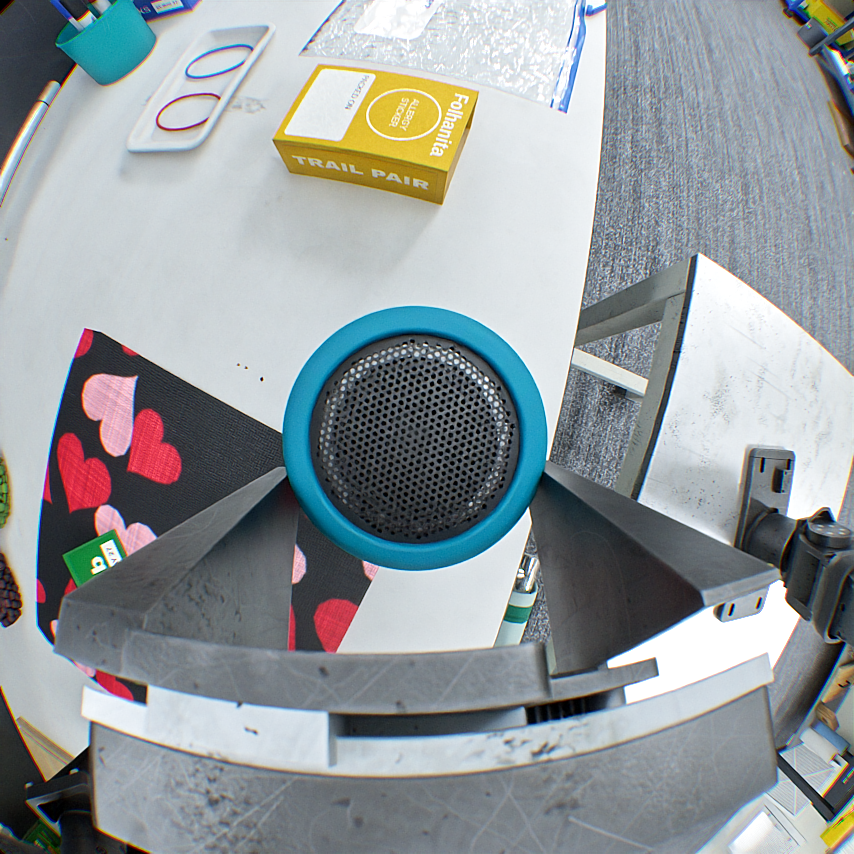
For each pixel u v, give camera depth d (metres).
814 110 1.063
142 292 0.218
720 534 0.342
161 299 0.219
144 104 0.202
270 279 0.223
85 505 0.224
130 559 0.061
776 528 0.299
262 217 0.219
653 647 0.348
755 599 0.342
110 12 0.115
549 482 0.121
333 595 0.237
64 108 0.192
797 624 1.246
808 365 0.335
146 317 0.219
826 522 0.248
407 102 0.178
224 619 0.070
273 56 0.207
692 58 1.027
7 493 0.213
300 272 0.223
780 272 1.115
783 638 0.364
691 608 0.051
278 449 0.229
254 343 0.225
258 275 0.222
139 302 0.218
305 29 0.205
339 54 0.209
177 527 0.079
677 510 0.337
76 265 0.212
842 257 1.128
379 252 0.225
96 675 0.234
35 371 0.215
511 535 0.241
